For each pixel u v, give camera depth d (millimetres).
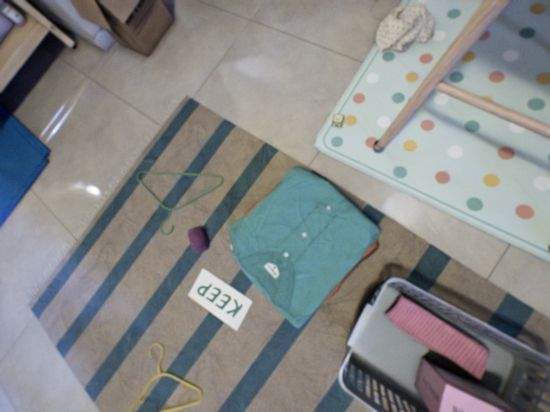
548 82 763
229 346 821
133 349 901
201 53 1145
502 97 786
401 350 699
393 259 758
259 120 988
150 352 877
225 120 1026
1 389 1009
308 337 768
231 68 1082
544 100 755
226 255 893
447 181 771
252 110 1007
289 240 697
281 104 980
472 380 639
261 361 786
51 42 1457
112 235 1036
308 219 697
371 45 941
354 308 755
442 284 713
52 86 1364
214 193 960
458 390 515
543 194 703
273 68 1028
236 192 938
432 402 551
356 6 996
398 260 754
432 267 729
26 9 1168
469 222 732
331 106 926
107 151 1155
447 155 788
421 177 792
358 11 988
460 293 697
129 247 1002
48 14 1412
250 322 821
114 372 900
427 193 778
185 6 1243
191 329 865
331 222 680
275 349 784
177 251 944
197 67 1132
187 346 855
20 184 1237
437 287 714
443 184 772
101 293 987
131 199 1052
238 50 1095
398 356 698
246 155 962
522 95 773
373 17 966
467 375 652
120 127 1168
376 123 867
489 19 442
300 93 970
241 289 854
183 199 988
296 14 1061
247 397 773
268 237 709
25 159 1270
